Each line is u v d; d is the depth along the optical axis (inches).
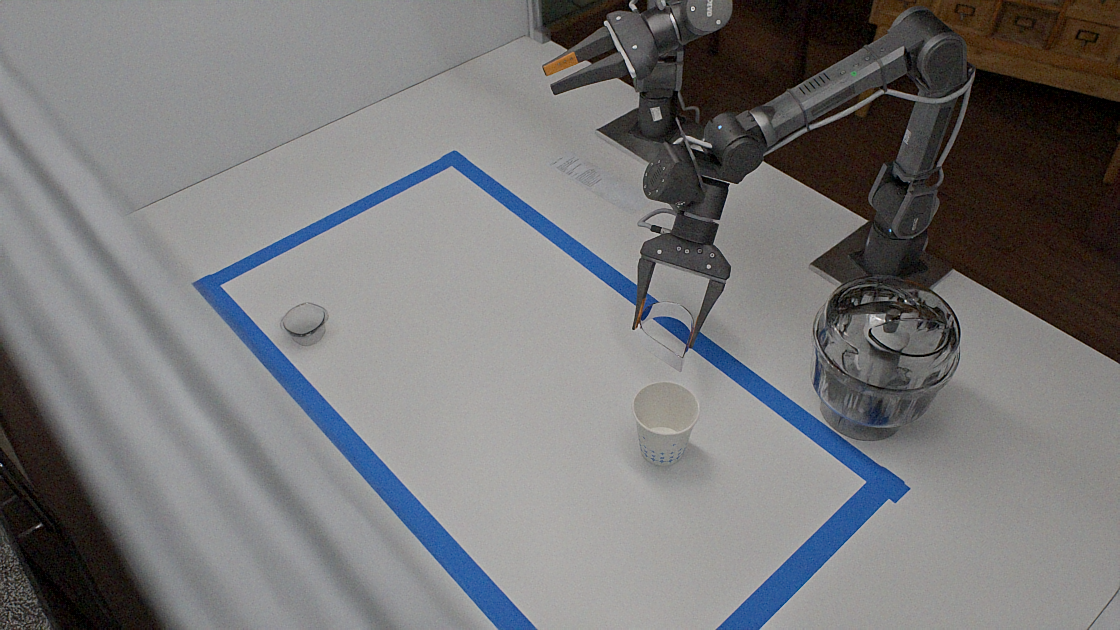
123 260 7.81
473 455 48.50
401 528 45.51
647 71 45.52
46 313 7.38
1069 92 126.65
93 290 7.94
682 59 62.76
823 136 121.00
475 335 54.63
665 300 56.25
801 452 48.03
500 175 65.65
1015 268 102.26
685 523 45.25
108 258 7.88
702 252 48.27
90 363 6.98
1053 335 53.31
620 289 57.04
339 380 52.45
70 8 53.93
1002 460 47.32
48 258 7.86
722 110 125.98
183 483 6.18
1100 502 45.41
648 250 49.22
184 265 59.80
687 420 47.56
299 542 6.14
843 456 47.77
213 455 6.67
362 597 5.62
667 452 46.40
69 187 8.56
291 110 68.00
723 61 135.00
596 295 56.73
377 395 51.58
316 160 67.57
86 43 55.62
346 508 6.01
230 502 6.11
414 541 44.97
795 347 53.23
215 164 66.22
